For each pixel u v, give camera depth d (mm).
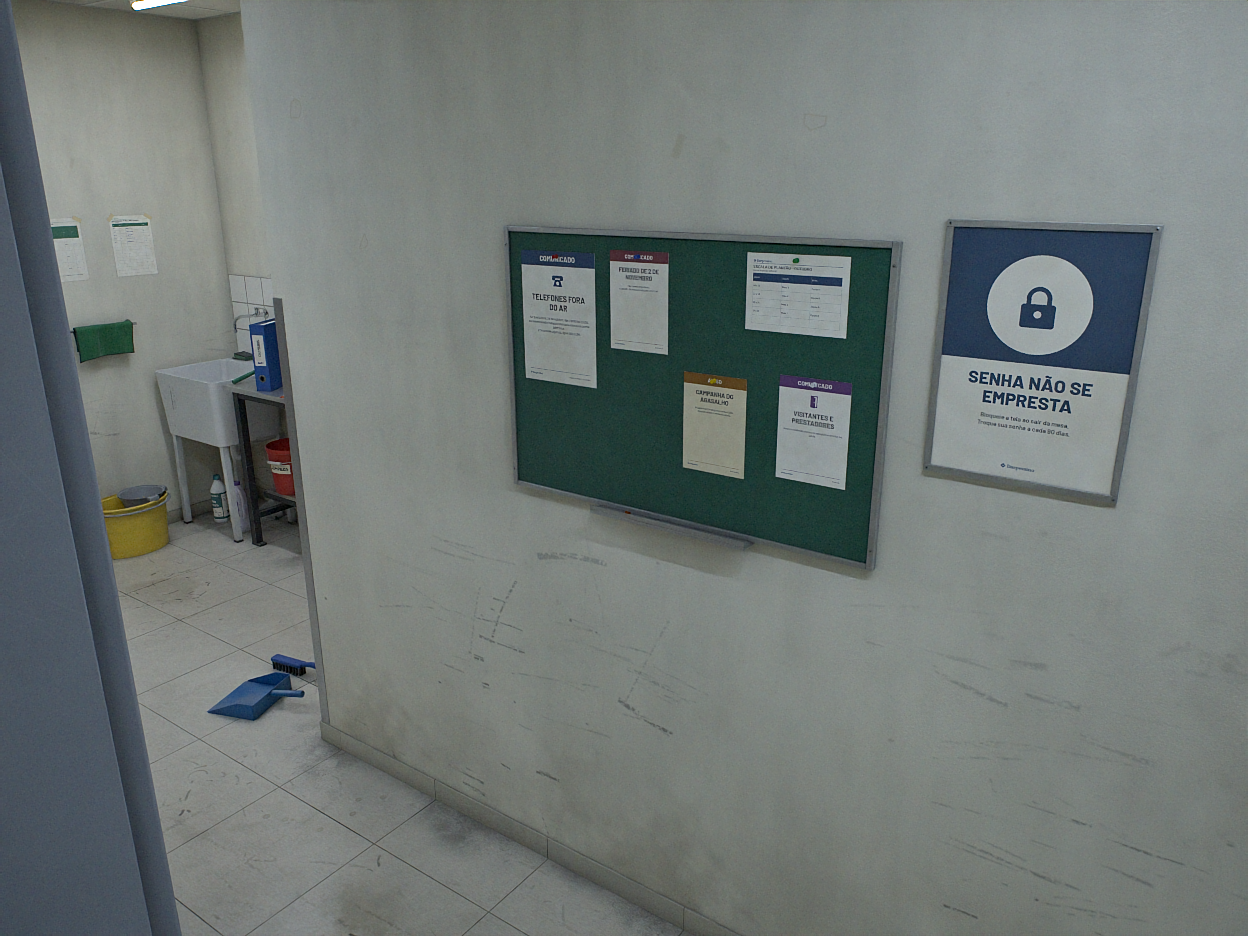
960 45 1492
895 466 1735
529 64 1988
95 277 4582
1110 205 1426
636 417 2043
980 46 1476
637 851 2406
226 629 3936
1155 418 1463
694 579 2076
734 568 2006
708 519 1999
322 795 2885
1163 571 1512
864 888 2017
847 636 1885
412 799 2866
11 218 212
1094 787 1667
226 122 4820
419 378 2439
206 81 4832
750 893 2214
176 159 4808
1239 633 1470
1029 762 1726
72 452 233
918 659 1806
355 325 2537
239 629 3936
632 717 2296
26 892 234
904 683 1837
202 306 5063
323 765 3031
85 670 237
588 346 2070
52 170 4341
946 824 1860
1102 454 1516
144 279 4781
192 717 3299
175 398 4806
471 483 2424
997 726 1746
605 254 1982
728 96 1744
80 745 239
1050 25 1413
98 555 242
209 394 4600
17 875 231
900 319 1660
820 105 1648
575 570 2284
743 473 1917
